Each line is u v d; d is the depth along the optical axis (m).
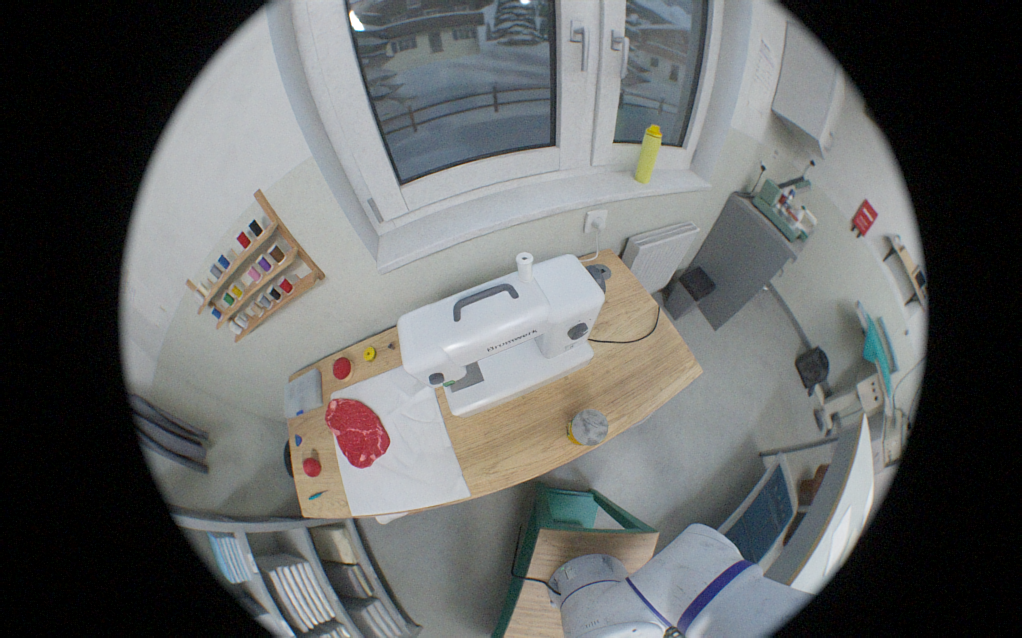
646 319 0.642
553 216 0.643
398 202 0.510
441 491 0.423
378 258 0.516
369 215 0.510
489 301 0.359
